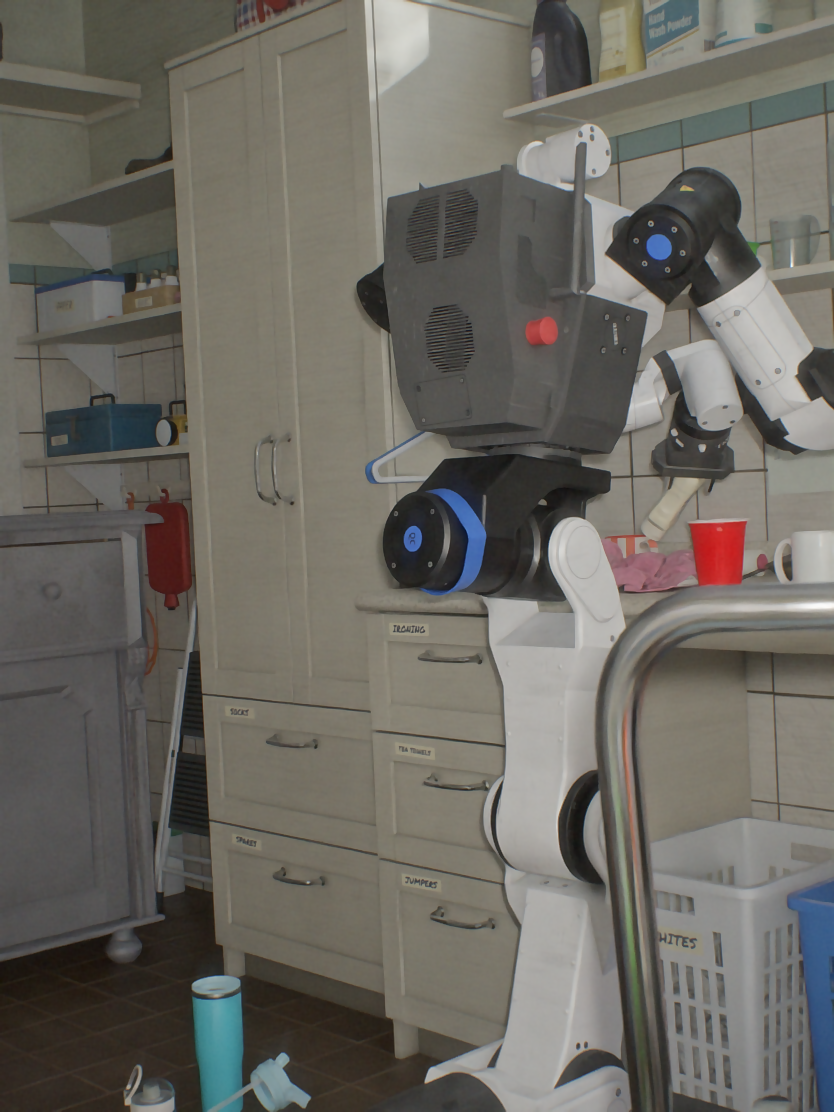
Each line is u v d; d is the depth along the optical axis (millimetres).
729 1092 2471
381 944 3115
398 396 3017
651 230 1792
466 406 1899
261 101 3212
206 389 3428
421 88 3060
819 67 2779
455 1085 1883
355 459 3080
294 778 3287
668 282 1821
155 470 4386
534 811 1985
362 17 2973
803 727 2889
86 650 3558
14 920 3492
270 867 3367
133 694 3670
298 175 3153
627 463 3152
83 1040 3176
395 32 3015
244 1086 2884
